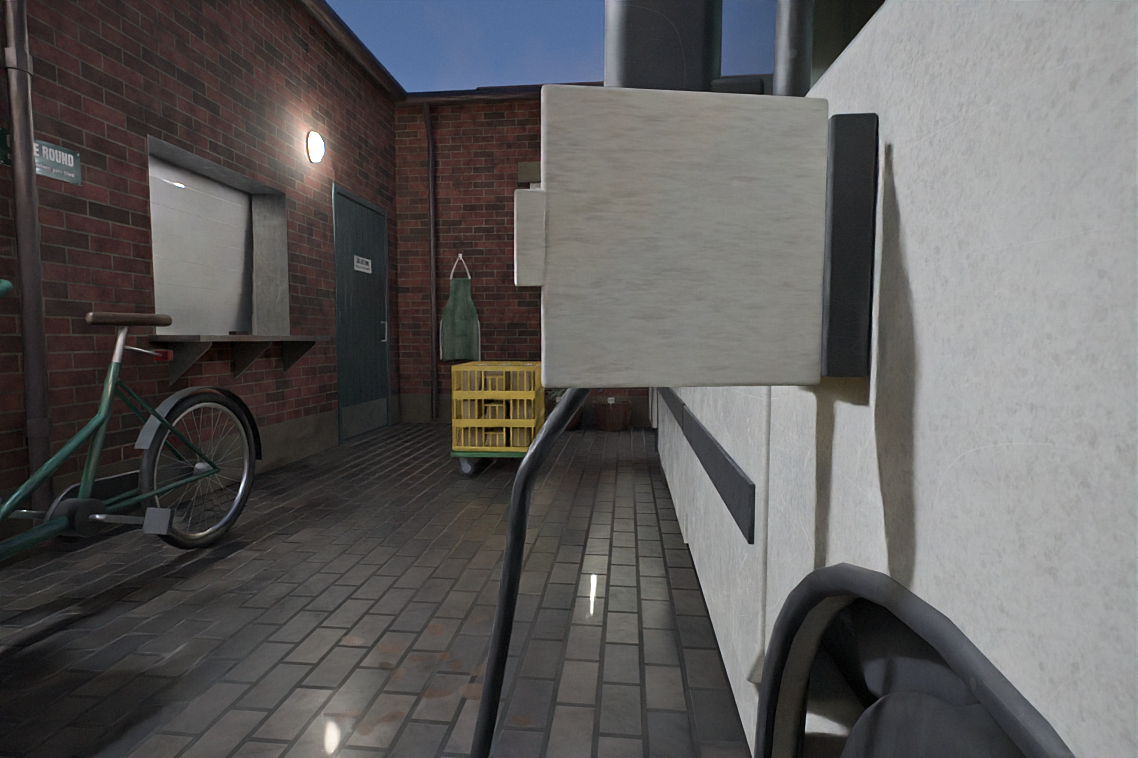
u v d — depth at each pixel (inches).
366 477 148.09
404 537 103.53
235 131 141.43
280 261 163.76
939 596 12.44
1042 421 9.40
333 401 189.73
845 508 17.81
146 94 115.26
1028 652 9.69
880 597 14.75
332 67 187.43
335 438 191.23
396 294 240.80
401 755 49.45
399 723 53.56
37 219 90.78
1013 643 10.06
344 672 61.72
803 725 27.66
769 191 15.15
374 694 57.91
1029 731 9.29
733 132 14.94
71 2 99.63
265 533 105.61
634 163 14.69
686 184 14.88
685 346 15.16
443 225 237.99
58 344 97.82
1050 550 9.20
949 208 12.17
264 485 139.99
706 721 53.86
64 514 73.99
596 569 89.25
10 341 90.20
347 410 199.27
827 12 63.47
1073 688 8.71
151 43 116.37
